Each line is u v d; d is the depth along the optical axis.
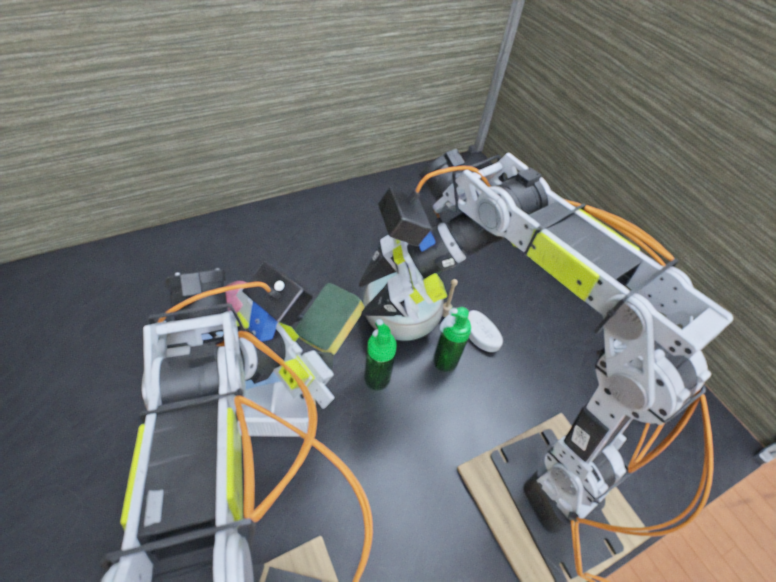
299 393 0.581
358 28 0.941
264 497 0.724
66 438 0.753
